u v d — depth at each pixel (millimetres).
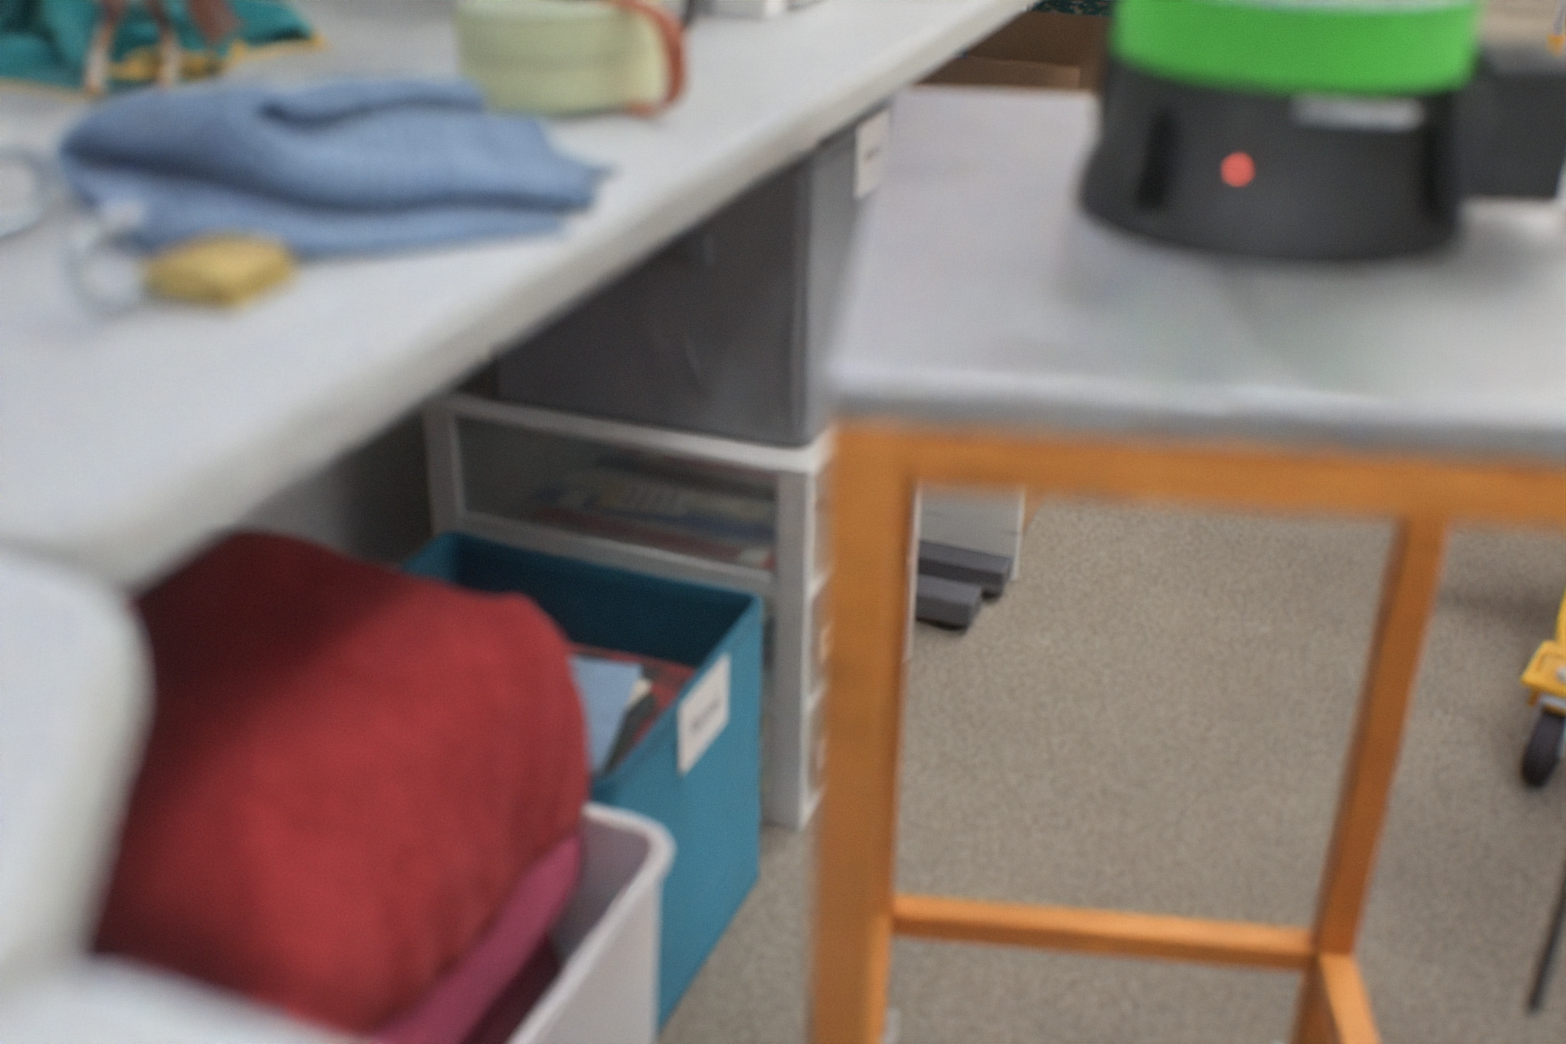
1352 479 516
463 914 835
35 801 346
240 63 991
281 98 674
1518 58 634
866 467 532
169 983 752
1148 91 635
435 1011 873
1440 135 627
